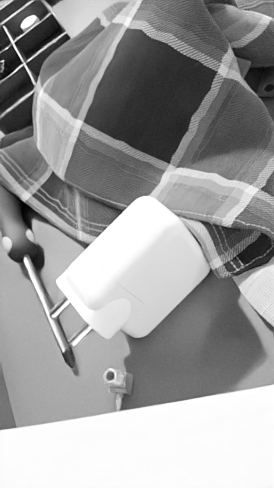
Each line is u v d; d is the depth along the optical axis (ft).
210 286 0.929
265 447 0.207
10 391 1.028
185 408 0.270
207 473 0.194
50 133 1.092
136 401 0.892
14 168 1.218
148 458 0.217
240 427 0.233
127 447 0.232
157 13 0.870
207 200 0.880
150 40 0.881
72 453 0.235
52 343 1.035
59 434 0.262
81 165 1.011
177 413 0.264
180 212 0.895
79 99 0.982
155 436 0.240
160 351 0.915
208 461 0.205
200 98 0.905
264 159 0.908
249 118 0.927
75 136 1.004
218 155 0.941
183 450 0.219
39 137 1.174
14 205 1.199
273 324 0.801
